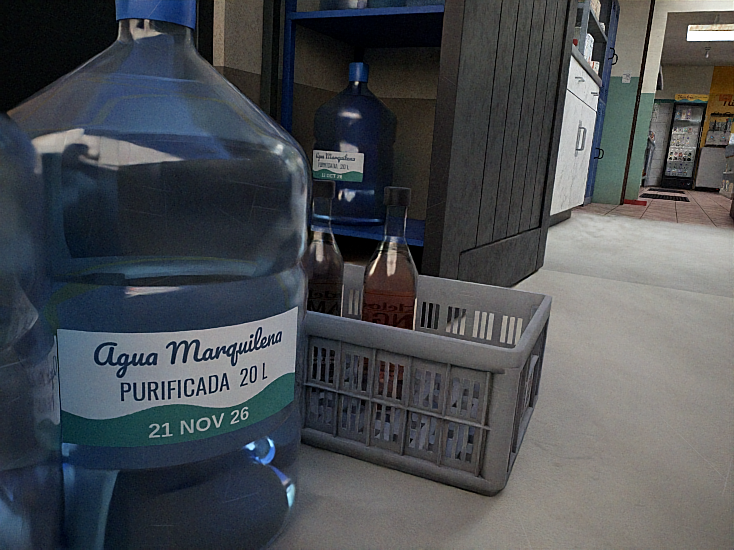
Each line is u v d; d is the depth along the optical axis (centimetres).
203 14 150.5
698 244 299.7
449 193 111.4
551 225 335.6
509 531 57.4
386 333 63.5
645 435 80.1
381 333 63.7
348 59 211.0
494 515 59.8
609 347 118.1
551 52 164.5
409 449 65.6
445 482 64.5
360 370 66.4
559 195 302.2
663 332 131.8
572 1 172.9
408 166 215.5
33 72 119.4
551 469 69.6
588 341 121.2
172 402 41.6
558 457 72.5
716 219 476.7
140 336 39.8
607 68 517.4
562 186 306.2
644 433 80.7
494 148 133.3
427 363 62.9
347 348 66.6
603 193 571.4
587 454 73.7
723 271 221.1
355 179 177.9
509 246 155.8
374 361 64.9
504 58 129.1
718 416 87.9
